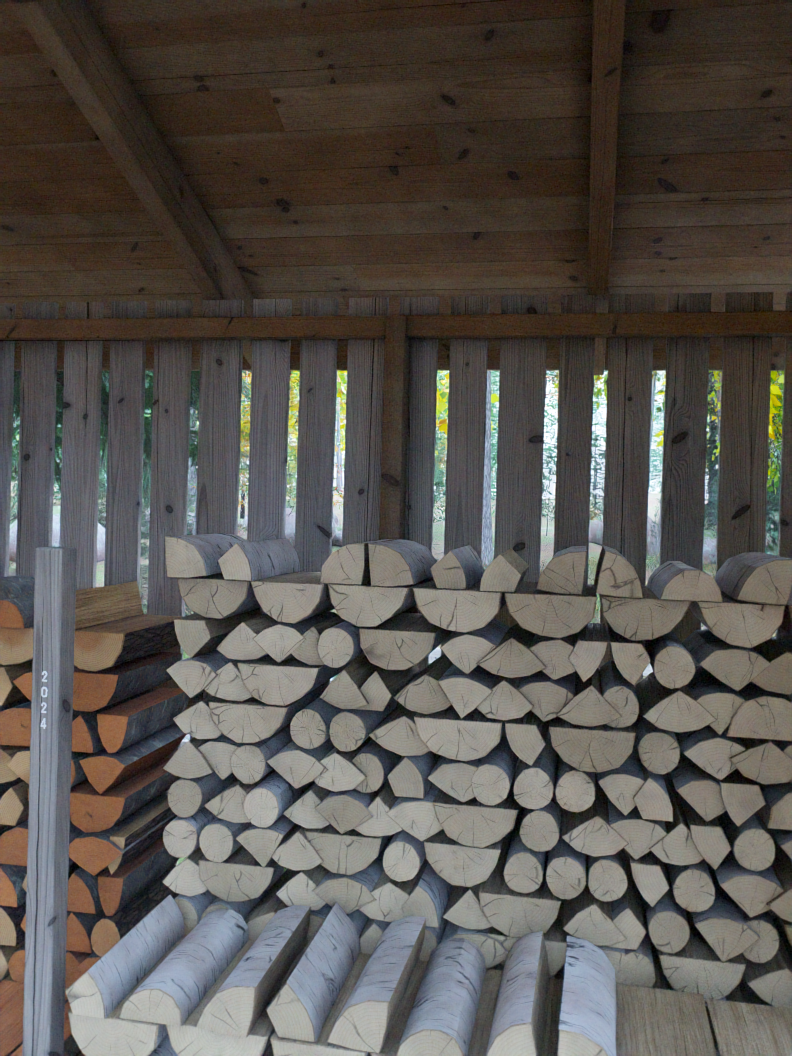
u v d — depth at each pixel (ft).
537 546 7.365
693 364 7.140
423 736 6.054
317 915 6.244
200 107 6.353
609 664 6.752
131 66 6.062
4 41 5.961
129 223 7.674
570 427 7.315
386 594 6.139
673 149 6.319
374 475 7.611
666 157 6.396
